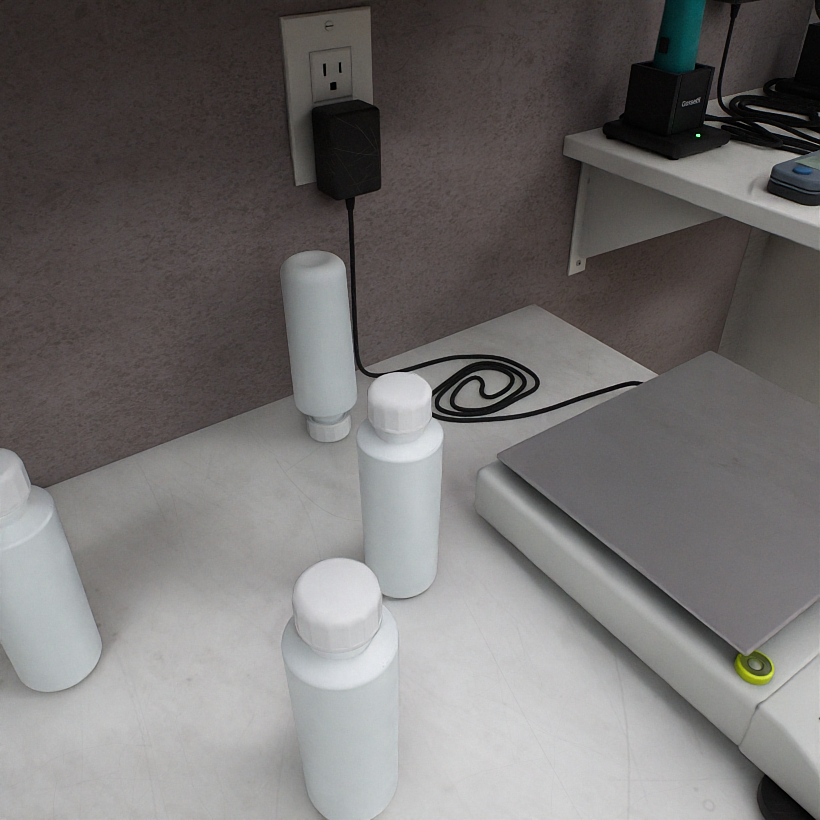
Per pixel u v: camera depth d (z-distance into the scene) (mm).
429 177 653
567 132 721
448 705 436
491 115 659
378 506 446
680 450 510
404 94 600
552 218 766
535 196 738
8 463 370
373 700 321
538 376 702
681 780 401
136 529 547
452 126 641
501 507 506
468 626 479
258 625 480
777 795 382
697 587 416
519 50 644
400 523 449
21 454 559
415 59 590
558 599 496
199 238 558
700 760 409
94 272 526
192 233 553
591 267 841
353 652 315
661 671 427
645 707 434
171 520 554
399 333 720
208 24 491
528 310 800
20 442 554
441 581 508
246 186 560
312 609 300
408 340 732
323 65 546
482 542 536
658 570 426
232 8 495
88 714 431
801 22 848
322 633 300
